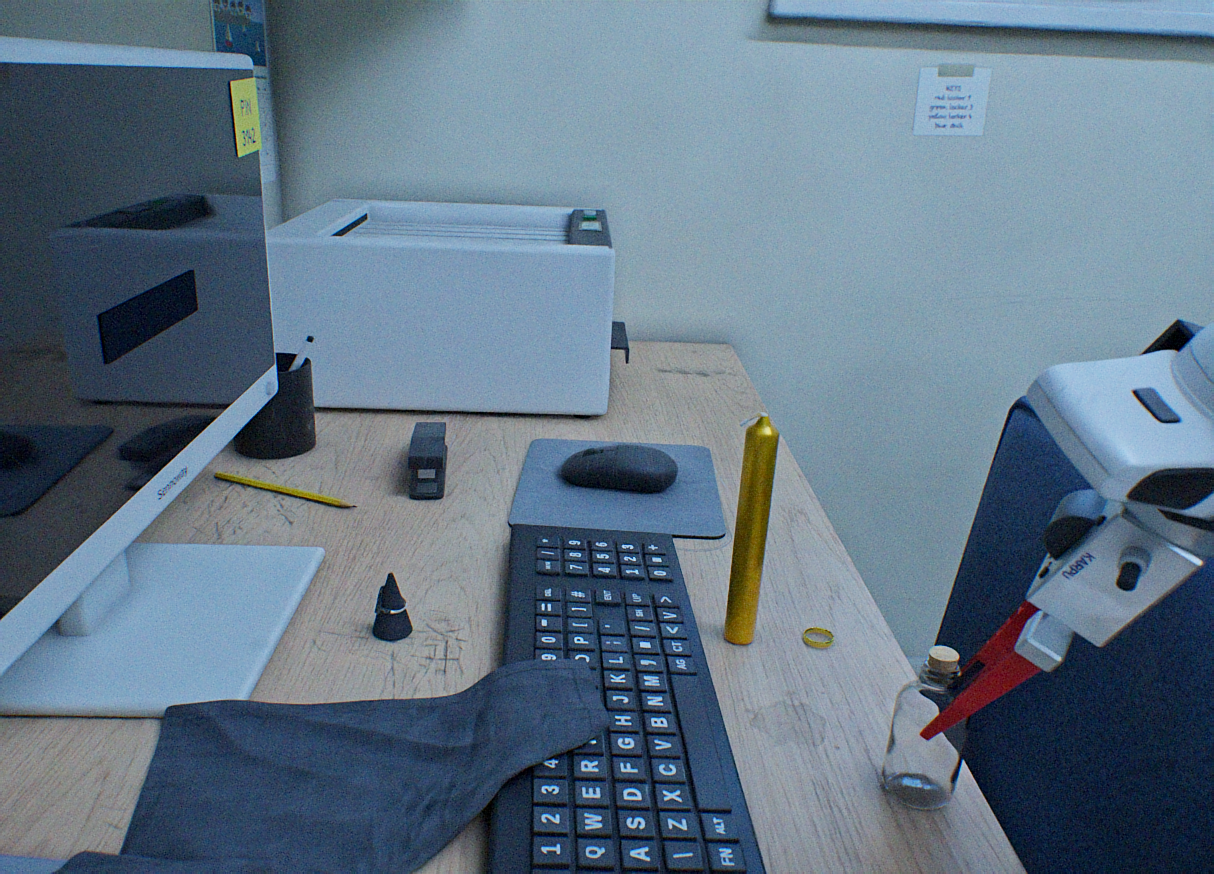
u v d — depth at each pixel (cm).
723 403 124.3
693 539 86.9
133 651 65.0
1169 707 58.0
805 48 138.5
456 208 139.6
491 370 113.0
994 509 82.8
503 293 109.7
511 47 137.5
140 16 96.1
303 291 109.1
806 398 157.9
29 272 47.6
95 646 65.4
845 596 78.3
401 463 100.9
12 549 47.1
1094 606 43.8
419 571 79.3
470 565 80.6
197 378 69.7
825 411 158.8
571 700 59.7
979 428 160.6
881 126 142.7
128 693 60.7
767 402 158.0
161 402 63.7
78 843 50.4
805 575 81.4
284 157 142.1
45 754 56.8
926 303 152.6
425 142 141.9
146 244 60.5
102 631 67.1
